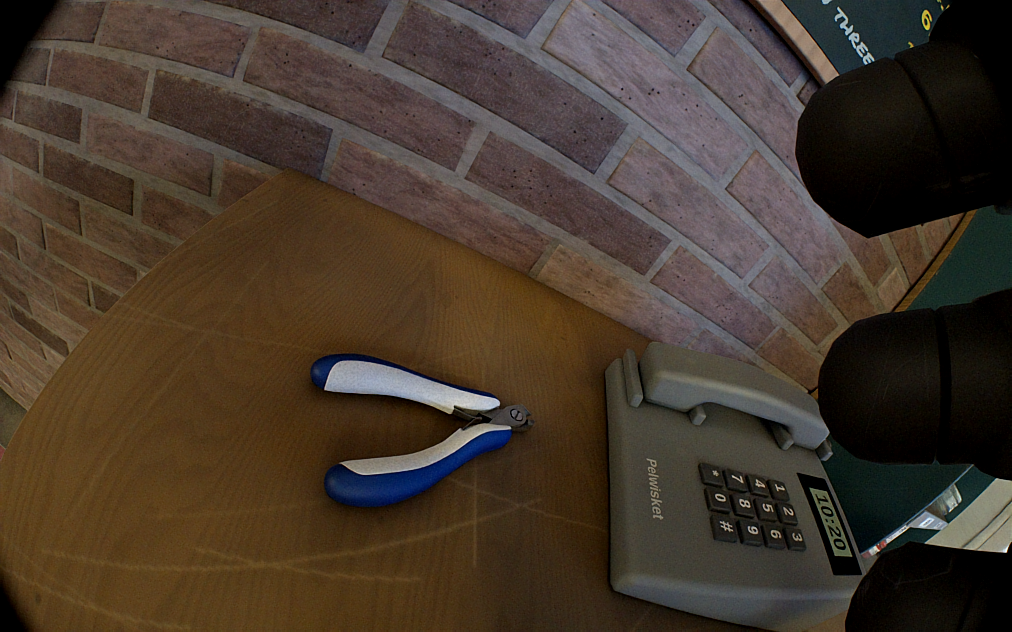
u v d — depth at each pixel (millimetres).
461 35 244
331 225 266
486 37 247
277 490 125
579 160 312
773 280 394
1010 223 216
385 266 265
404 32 239
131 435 102
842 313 429
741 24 227
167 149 268
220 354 148
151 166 275
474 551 150
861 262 376
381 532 136
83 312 372
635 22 237
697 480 214
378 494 133
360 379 167
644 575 157
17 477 56
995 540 565
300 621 97
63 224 285
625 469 213
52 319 372
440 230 349
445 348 236
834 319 437
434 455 158
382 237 291
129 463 95
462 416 192
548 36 247
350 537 128
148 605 70
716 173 317
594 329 371
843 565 169
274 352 167
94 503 77
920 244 351
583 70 263
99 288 352
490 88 272
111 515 79
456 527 154
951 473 266
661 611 168
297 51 237
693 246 369
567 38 247
